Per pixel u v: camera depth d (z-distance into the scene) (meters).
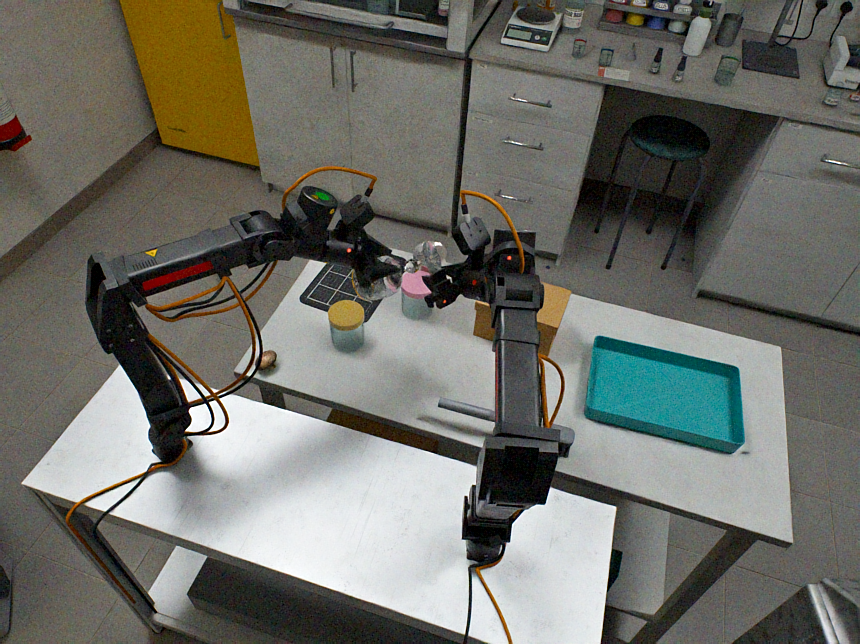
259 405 1.298
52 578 1.861
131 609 1.643
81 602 1.820
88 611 1.804
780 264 2.487
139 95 3.162
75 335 2.482
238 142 3.136
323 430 1.264
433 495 1.179
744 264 2.537
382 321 1.434
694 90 2.146
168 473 1.188
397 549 1.108
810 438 2.296
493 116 2.440
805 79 2.232
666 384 1.341
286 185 3.041
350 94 2.581
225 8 2.447
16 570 1.873
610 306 1.496
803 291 2.537
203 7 2.680
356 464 1.216
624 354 1.391
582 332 1.436
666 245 2.995
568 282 2.797
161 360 1.001
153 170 3.232
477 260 0.994
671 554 1.984
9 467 2.094
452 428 1.250
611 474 1.196
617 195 3.197
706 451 1.238
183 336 2.501
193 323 2.549
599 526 1.151
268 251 0.989
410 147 2.666
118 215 2.982
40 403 2.266
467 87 2.478
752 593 1.913
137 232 2.906
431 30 2.271
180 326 2.535
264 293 2.677
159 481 1.176
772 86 2.187
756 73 2.249
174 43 2.852
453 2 2.157
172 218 2.983
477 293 0.985
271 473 1.196
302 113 2.721
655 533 1.765
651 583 1.671
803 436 2.301
